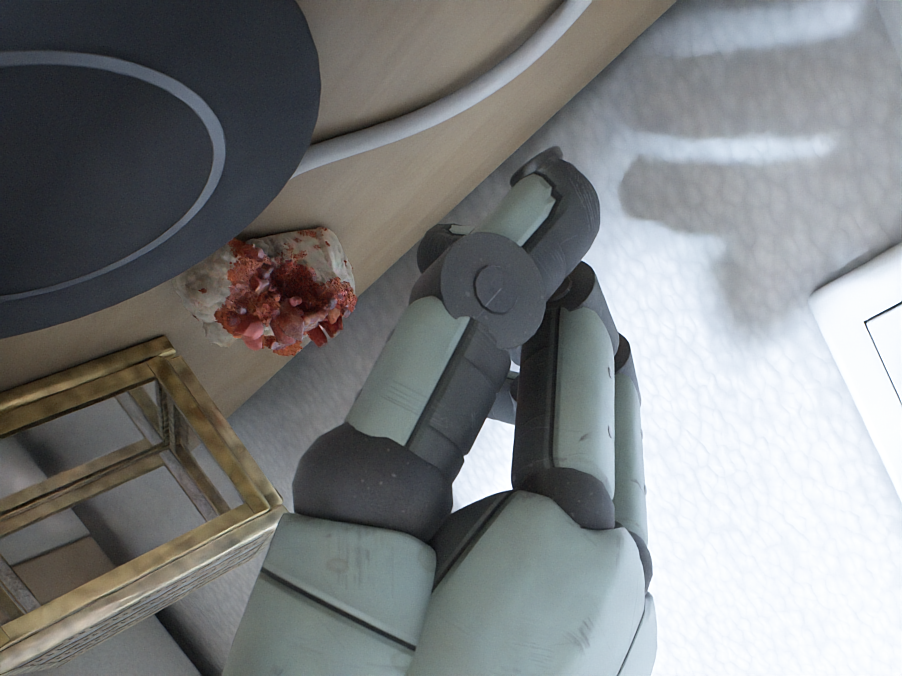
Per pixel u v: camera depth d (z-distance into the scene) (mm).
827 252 194
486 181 223
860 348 195
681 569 260
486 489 280
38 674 349
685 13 182
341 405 290
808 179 188
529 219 103
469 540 96
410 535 93
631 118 198
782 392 216
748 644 263
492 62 150
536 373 114
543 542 95
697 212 203
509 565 93
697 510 246
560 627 95
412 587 91
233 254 149
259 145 112
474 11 130
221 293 151
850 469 218
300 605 85
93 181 99
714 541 249
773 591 249
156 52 84
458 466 102
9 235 100
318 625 85
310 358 285
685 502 247
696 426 232
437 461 97
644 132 199
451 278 96
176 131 99
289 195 155
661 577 265
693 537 252
